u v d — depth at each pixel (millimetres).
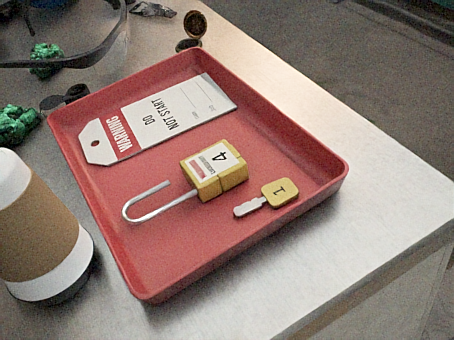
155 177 377
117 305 300
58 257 285
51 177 404
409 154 350
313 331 285
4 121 438
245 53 498
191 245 321
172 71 478
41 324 299
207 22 565
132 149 403
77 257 300
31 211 264
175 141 406
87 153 410
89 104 449
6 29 658
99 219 326
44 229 274
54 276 289
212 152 357
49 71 532
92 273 322
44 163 420
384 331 386
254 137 391
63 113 440
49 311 305
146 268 313
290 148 372
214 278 302
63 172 407
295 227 320
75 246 299
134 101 463
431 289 383
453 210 307
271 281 293
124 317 293
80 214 365
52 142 442
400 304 363
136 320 290
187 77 478
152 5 614
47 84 524
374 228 308
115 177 385
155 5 611
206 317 283
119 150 405
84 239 312
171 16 576
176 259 314
